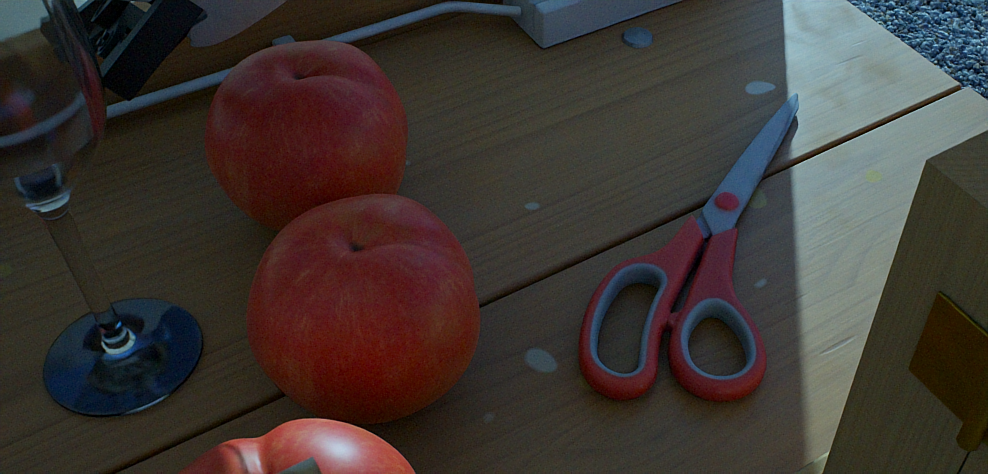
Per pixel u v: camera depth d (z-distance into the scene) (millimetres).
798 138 532
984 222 213
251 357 420
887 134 539
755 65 572
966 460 248
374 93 435
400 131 444
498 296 452
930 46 1988
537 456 397
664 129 531
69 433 391
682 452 402
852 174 516
